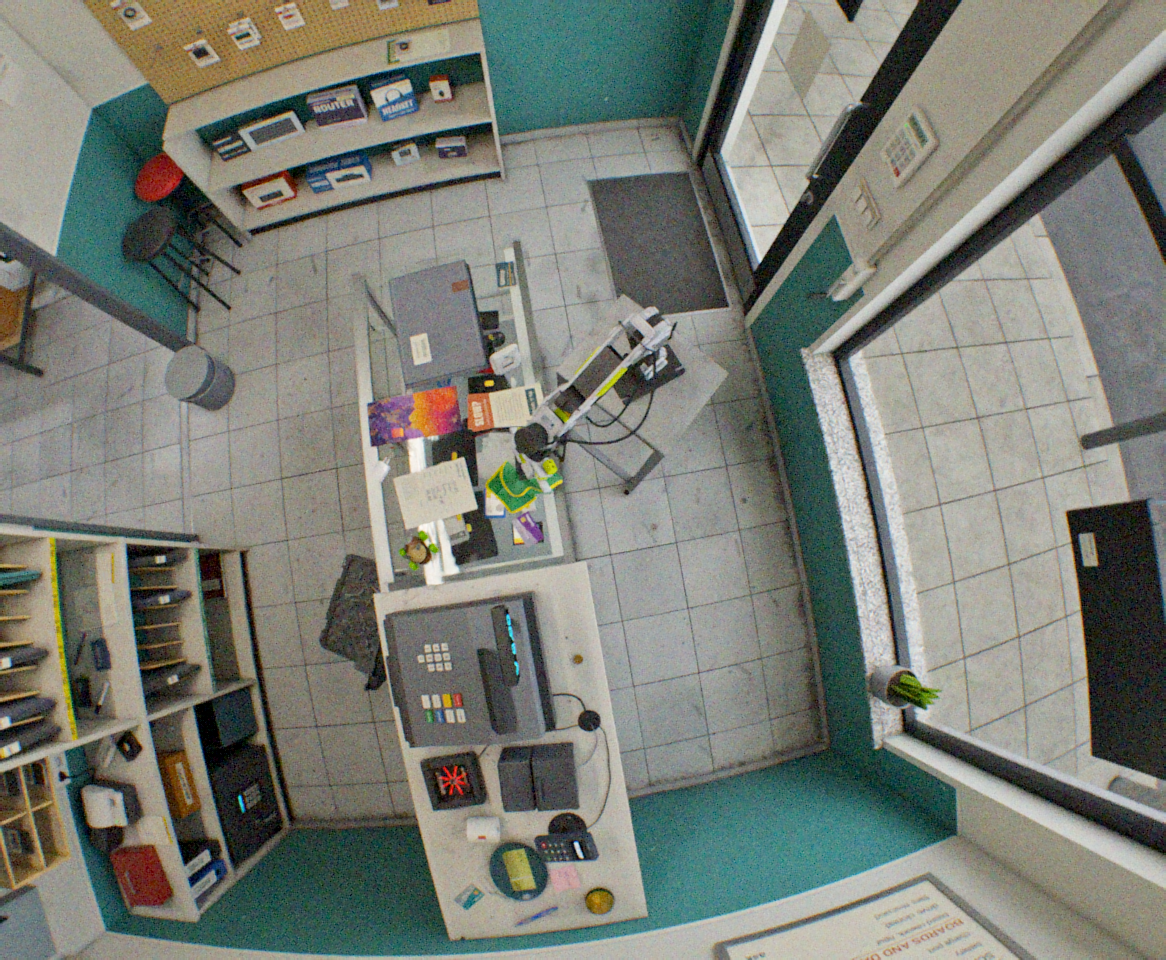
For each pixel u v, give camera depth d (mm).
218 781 1760
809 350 1968
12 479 2442
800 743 2288
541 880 1329
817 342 1903
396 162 2571
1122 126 625
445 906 1316
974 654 2347
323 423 2499
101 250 1829
